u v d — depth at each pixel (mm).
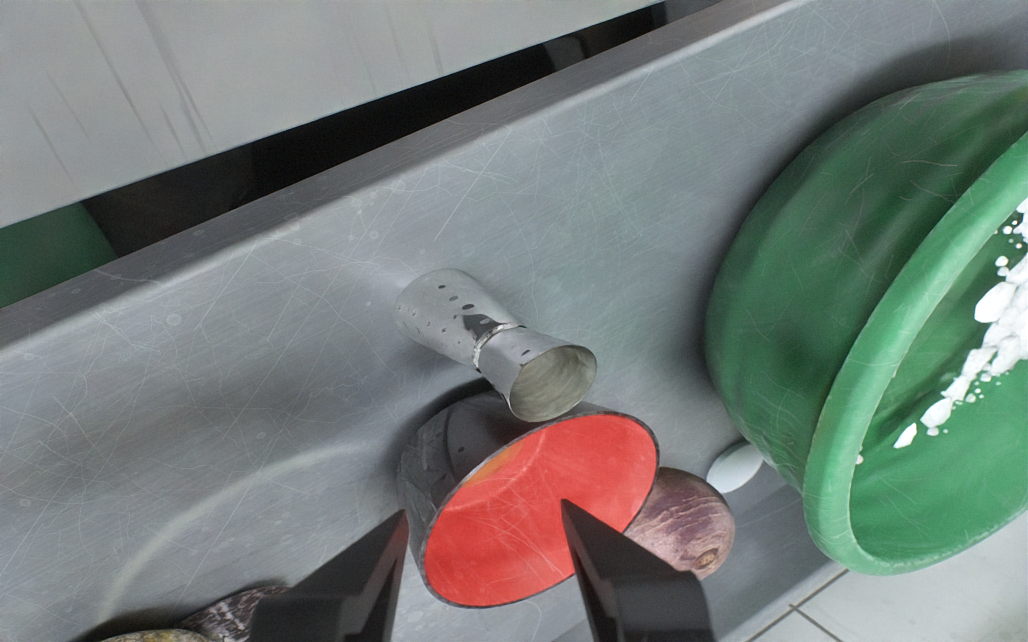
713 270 554
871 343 411
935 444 685
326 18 324
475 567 495
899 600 693
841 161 485
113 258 741
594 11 384
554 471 531
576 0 377
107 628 442
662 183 489
